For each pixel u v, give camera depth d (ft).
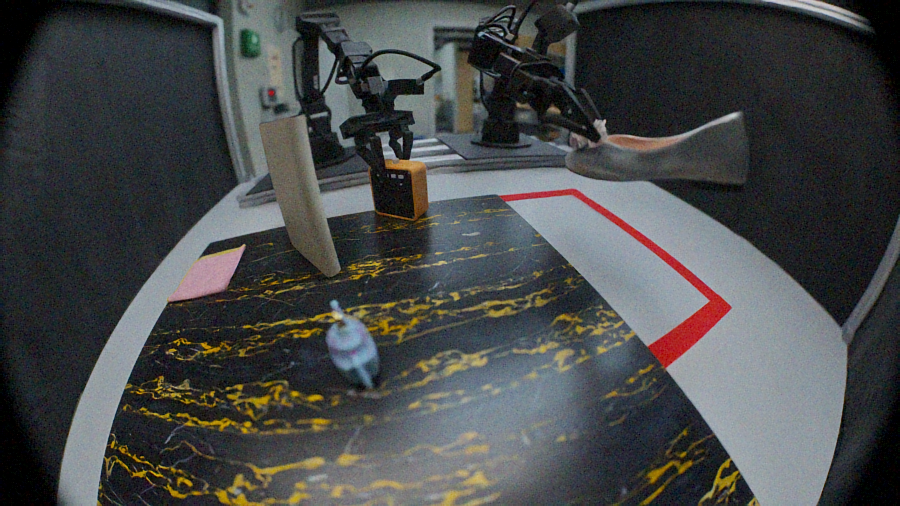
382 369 0.754
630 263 1.182
